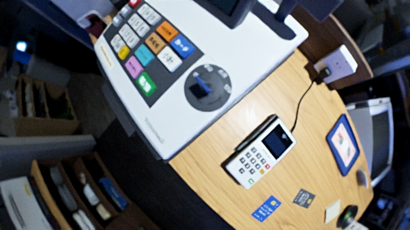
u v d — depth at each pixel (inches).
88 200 31.88
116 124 49.13
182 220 46.81
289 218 12.98
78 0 8.97
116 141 48.72
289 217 12.99
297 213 13.01
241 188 13.30
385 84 41.42
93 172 43.90
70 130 45.89
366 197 12.80
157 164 48.24
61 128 39.42
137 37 8.11
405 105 22.30
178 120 8.21
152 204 47.20
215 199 13.23
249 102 13.82
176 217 46.89
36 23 19.96
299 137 13.59
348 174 13.22
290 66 14.08
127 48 8.29
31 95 23.85
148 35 8.08
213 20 7.32
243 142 13.08
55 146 25.38
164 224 46.61
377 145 17.35
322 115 13.74
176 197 47.46
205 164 13.46
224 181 13.35
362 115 19.67
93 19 8.77
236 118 13.73
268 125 12.73
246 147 12.25
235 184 13.33
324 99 13.85
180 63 7.80
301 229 12.81
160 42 7.69
